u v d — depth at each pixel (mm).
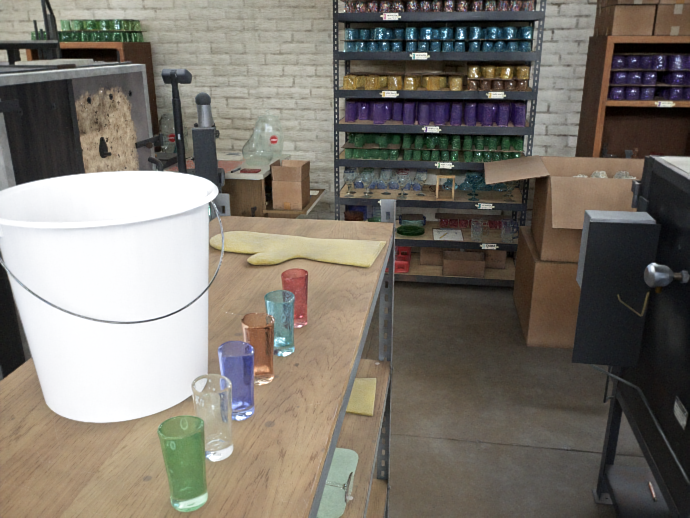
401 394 3345
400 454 2862
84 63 3083
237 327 1017
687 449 1721
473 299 4563
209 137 3890
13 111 2397
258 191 4433
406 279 4716
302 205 4493
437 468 2767
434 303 4496
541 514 2498
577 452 2871
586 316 2138
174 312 749
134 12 4965
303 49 4853
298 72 4917
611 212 2099
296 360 911
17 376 871
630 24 3925
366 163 4473
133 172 902
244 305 1101
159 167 3507
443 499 2581
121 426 757
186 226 735
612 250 2050
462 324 4163
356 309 1083
